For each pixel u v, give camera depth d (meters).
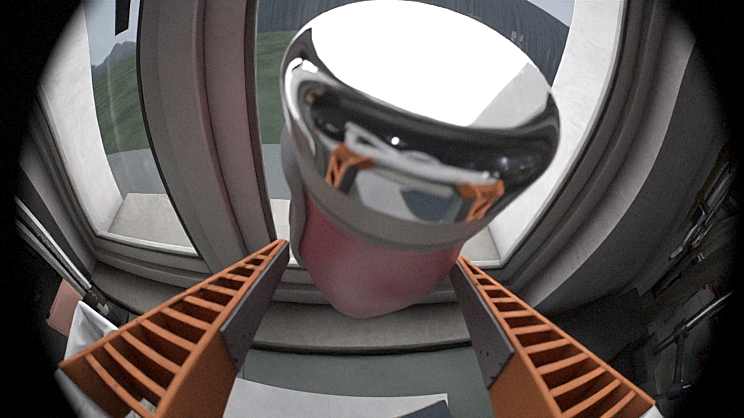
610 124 0.182
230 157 0.193
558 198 0.263
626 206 0.204
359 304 0.092
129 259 0.290
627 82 0.138
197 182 0.192
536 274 0.376
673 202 0.218
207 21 0.108
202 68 0.133
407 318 0.376
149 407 0.134
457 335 0.363
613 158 0.202
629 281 0.497
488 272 0.369
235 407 0.241
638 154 0.176
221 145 0.183
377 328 0.358
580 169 0.229
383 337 0.349
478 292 0.083
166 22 0.086
